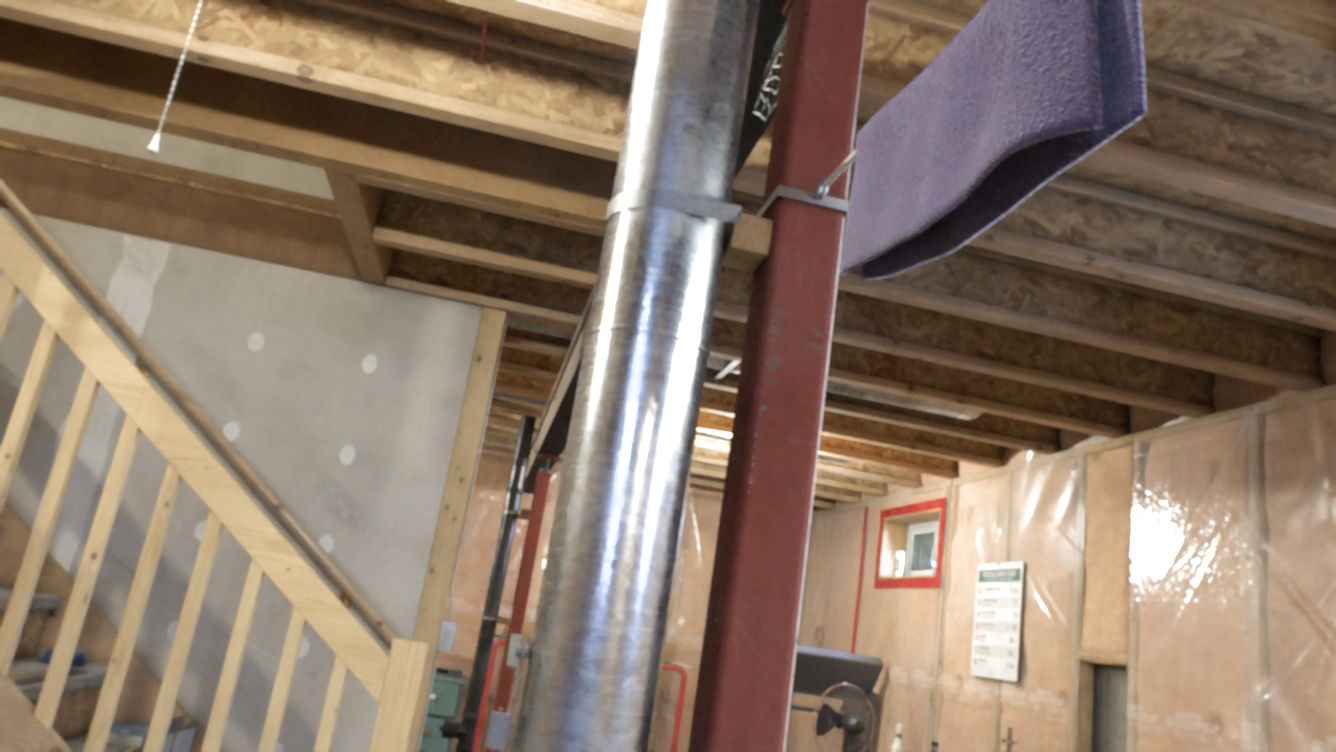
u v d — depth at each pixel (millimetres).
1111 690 3993
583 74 2333
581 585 852
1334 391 3060
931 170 651
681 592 7397
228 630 3217
